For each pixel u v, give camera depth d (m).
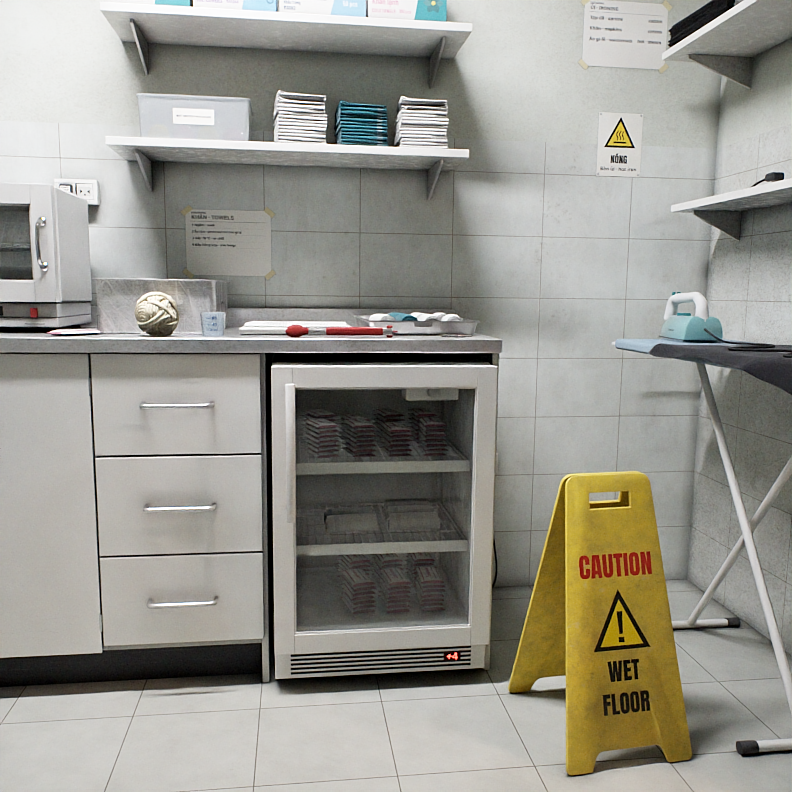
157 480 1.866
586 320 2.571
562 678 2.037
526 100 2.441
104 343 1.794
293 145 2.119
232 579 1.926
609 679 1.665
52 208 1.895
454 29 2.131
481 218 2.476
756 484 2.340
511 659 2.140
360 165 2.345
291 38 2.213
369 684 1.994
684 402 2.660
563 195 2.500
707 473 2.617
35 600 1.869
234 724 1.803
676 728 1.683
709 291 2.596
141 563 1.890
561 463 2.633
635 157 2.513
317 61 2.341
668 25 2.466
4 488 1.821
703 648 2.220
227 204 2.366
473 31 2.389
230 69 2.312
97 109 2.279
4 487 1.821
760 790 1.584
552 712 1.871
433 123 2.218
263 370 1.881
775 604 2.251
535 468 2.623
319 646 1.920
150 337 1.826
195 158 2.256
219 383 1.852
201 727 1.789
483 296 2.513
